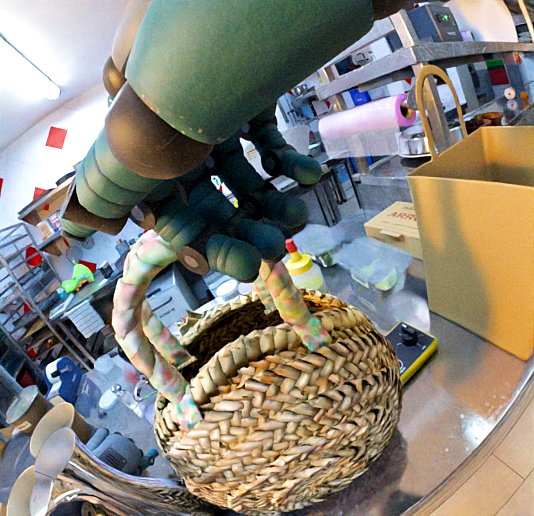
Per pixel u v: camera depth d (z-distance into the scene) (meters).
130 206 0.059
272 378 0.149
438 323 0.371
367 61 3.165
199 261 0.091
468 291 0.300
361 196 0.865
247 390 0.146
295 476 0.144
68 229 0.073
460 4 0.604
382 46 2.698
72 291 1.897
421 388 0.296
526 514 0.272
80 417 0.463
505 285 0.234
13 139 1.719
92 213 0.059
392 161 0.814
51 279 2.203
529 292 0.201
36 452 0.358
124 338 0.130
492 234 0.228
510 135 0.314
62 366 0.623
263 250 0.100
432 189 0.284
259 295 0.221
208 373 0.152
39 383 2.141
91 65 1.553
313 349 0.162
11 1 0.486
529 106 0.745
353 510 0.194
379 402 0.172
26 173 1.887
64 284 1.868
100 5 0.948
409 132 0.723
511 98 0.966
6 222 1.902
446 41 0.460
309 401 0.147
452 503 0.490
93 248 2.302
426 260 0.357
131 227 2.391
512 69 1.701
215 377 0.150
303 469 0.147
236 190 0.111
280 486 0.145
